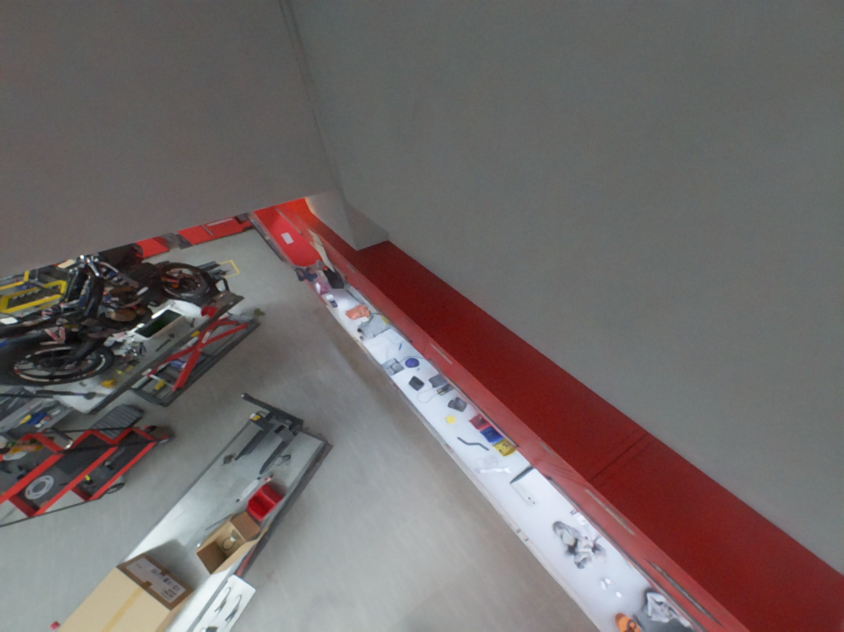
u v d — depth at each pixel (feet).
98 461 6.102
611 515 1.864
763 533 1.615
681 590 1.742
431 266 3.121
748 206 0.593
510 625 5.434
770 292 0.655
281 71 1.592
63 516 6.827
